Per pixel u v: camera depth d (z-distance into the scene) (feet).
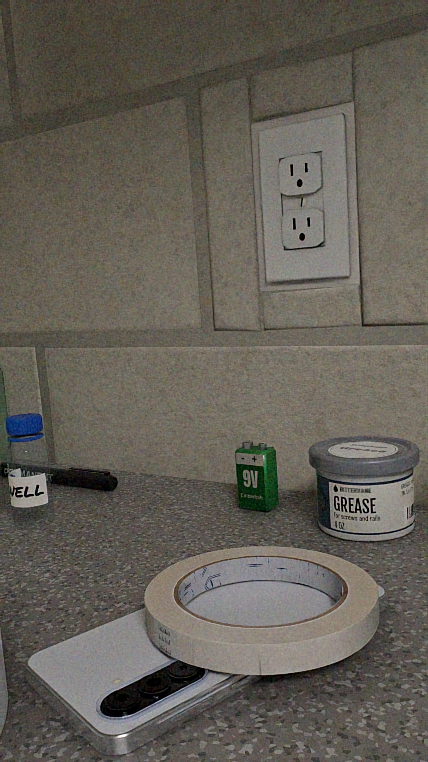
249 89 1.704
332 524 1.401
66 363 2.188
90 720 0.817
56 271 2.148
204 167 1.802
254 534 1.453
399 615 1.067
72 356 2.169
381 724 0.811
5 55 2.129
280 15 1.629
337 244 1.627
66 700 0.860
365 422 1.668
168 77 1.821
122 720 0.806
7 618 1.146
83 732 0.819
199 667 0.894
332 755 0.764
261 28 1.659
